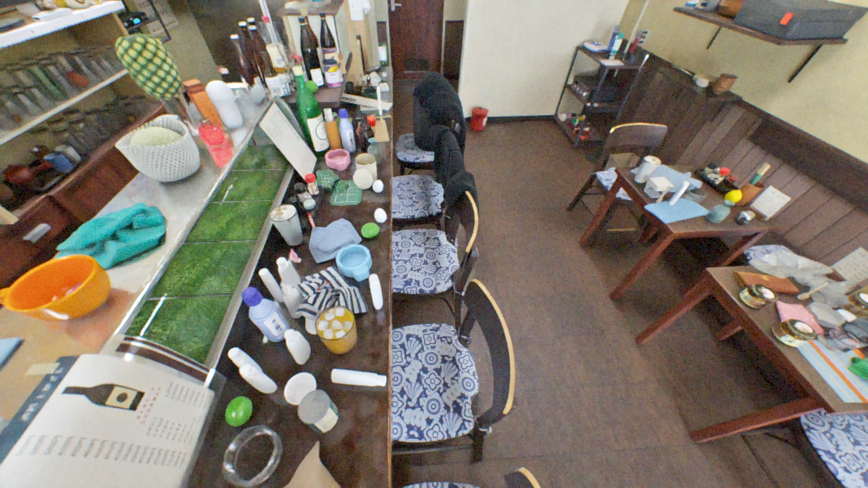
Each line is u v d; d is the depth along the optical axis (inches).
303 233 45.70
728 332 70.62
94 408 20.27
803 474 56.16
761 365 67.09
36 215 53.48
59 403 19.45
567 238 97.29
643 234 94.53
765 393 65.66
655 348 72.38
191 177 36.62
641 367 69.29
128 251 27.50
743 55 80.91
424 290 52.68
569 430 60.67
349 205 50.23
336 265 41.50
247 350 33.28
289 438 27.66
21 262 51.14
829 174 65.06
